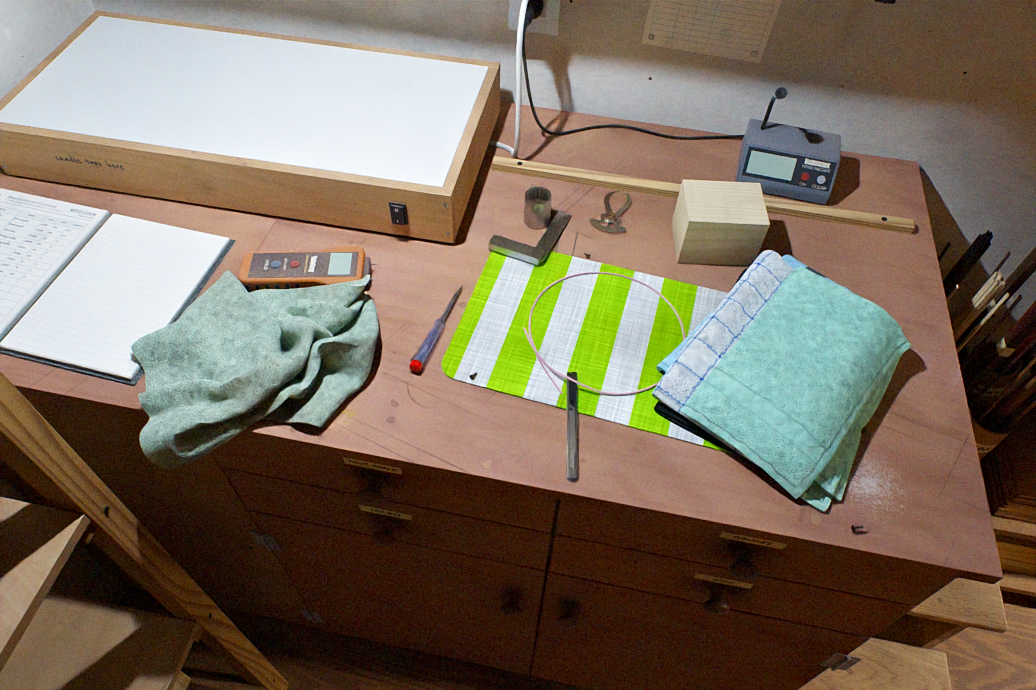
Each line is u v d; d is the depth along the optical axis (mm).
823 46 1006
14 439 635
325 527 1012
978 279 1268
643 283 929
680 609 991
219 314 847
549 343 870
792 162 1017
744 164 1030
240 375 776
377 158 935
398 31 1116
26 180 1019
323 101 1006
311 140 954
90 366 822
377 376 836
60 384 817
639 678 1289
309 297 870
